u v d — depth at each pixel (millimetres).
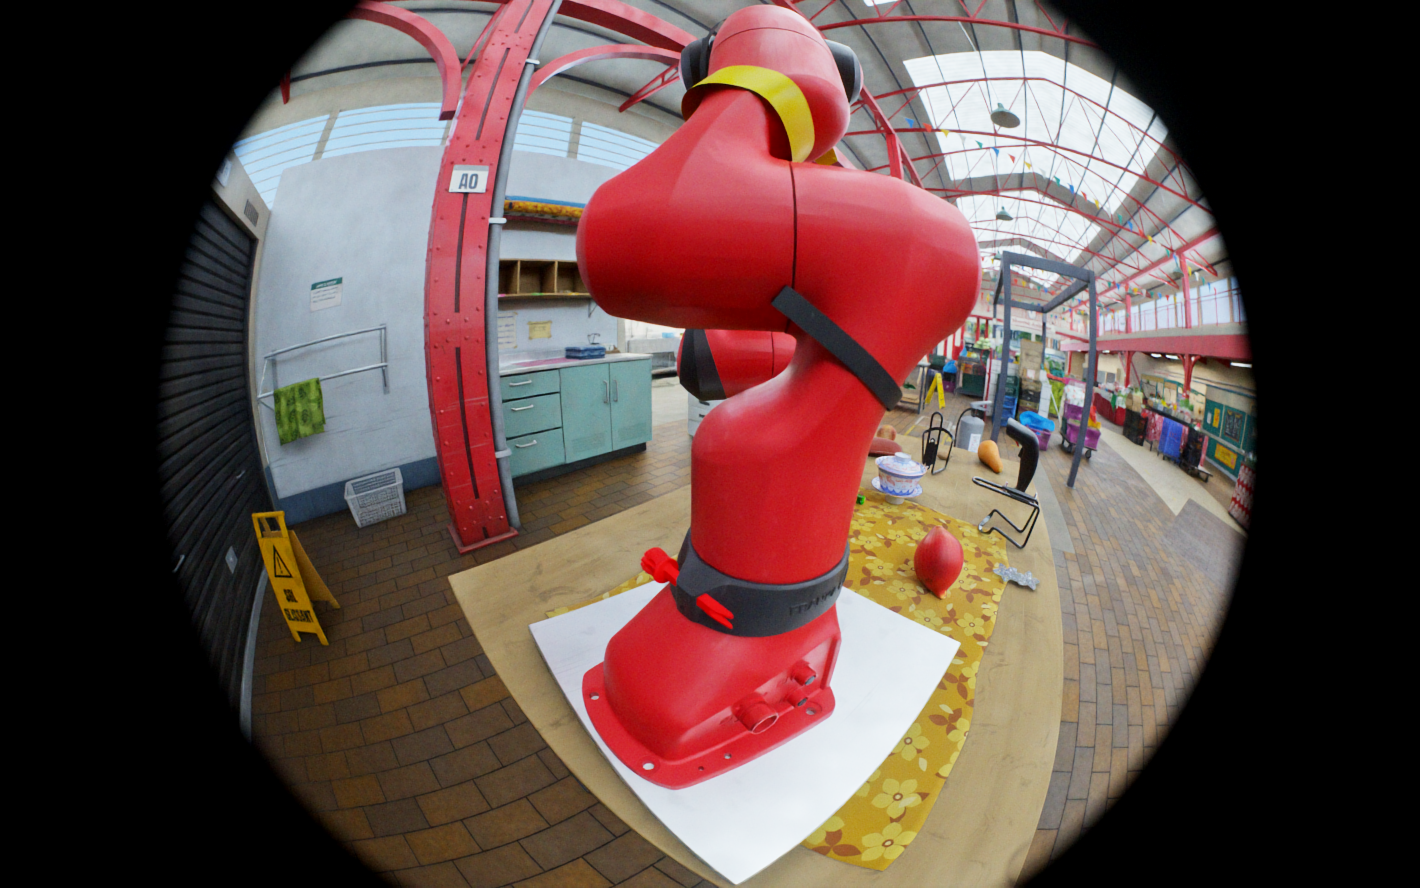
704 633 212
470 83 944
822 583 208
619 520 580
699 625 216
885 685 247
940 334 174
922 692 228
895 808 129
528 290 2717
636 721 193
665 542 524
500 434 1795
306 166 721
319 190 963
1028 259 2248
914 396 5480
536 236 2629
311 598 816
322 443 1582
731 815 143
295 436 1140
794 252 165
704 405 3599
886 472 606
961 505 609
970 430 2218
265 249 727
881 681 253
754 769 183
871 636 312
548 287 2693
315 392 1236
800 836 118
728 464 196
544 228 2659
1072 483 2304
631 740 200
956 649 267
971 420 2217
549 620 330
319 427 1291
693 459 227
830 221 149
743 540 202
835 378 172
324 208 1085
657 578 234
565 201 2559
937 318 164
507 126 1288
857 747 189
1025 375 4280
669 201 156
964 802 106
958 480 729
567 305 3043
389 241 1682
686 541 252
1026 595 328
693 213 156
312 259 1176
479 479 1695
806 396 181
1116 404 5631
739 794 161
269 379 1090
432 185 1774
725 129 153
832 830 124
